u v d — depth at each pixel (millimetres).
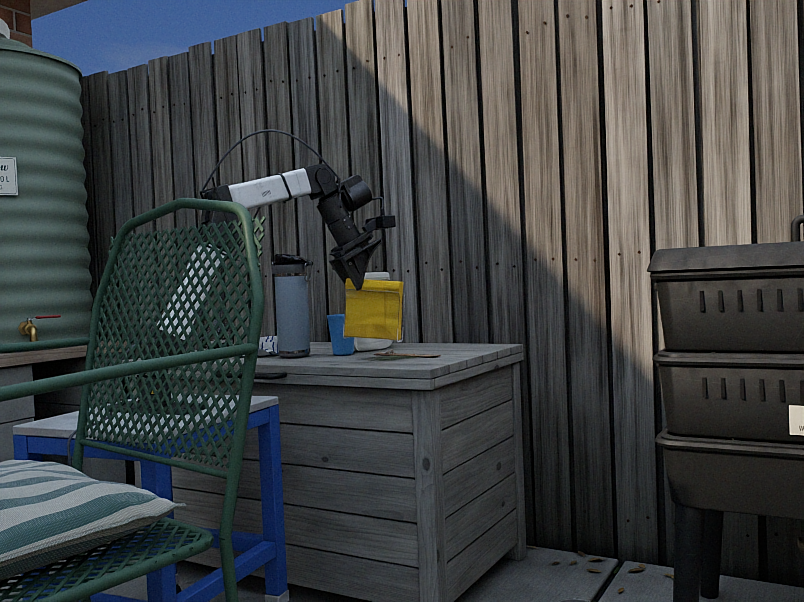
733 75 1718
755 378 1232
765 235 1700
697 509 1307
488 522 1728
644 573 1779
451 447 1567
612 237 1873
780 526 1715
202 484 1818
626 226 1855
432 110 2111
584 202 1906
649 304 1837
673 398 1304
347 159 2270
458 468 1595
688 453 1293
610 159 1866
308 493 1652
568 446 1958
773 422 1227
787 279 1200
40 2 3506
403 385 1488
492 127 2022
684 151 1779
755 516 1739
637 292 1849
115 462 2615
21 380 2318
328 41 2284
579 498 1950
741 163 1719
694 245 1778
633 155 1838
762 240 1704
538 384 1992
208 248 1454
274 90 2402
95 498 848
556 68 1930
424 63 2116
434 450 1487
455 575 1571
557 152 1936
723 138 1735
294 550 1681
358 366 1561
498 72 2005
